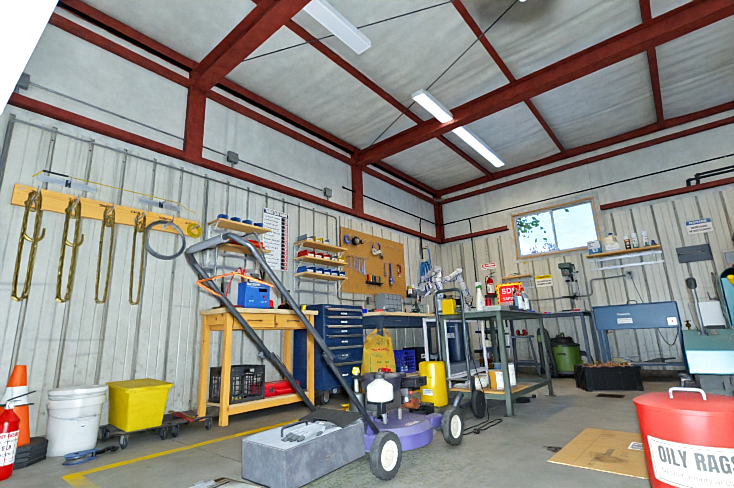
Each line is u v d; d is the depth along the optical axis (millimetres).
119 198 2991
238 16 3146
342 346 3864
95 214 2793
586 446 2020
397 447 1735
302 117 4639
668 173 4938
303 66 3744
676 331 4635
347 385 1667
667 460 1106
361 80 3857
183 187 3393
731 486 1003
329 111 4511
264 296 3384
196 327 3268
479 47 3611
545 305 5651
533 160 6007
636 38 3339
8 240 2430
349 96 4253
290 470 1427
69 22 2871
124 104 3140
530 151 5692
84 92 2929
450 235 6891
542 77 3835
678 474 1077
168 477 1803
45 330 2490
